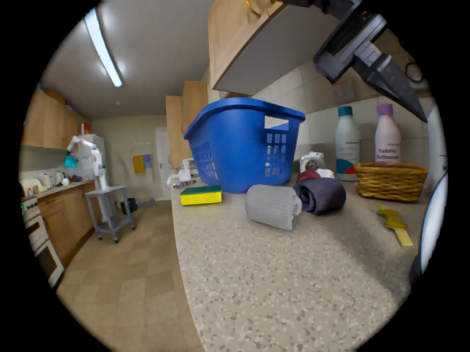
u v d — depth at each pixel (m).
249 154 0.321
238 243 0.147
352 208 0.183
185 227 0.194
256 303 0.072
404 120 0.210
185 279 0.097
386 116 0.222
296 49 0.396
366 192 0.204
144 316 0.523
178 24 0.806
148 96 2.077
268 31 0.317
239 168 0.330
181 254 0.132
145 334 0.392
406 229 0.084
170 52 1.169
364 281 0.061
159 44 1.000
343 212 0.178
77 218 1.108
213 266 0.113
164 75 1.589
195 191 0.293
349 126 0.320
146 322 0.482
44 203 0.565
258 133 0.317
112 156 2.611
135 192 2.949
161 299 0.695
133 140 2.844
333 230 0.141
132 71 1.292
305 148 0.580
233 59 0.471
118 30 0.612
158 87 1.868
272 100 0.711
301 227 0.163
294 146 0.416
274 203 0.165
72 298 0.357
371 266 0.070
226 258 0.124
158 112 2.942
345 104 0.382
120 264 0.983
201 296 0.080
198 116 0.330
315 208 0.182
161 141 3.080
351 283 0.065
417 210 0.100
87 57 0.699
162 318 0.543
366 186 0.201
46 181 0.744
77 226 1.065
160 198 3.265
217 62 0.605
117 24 0.541
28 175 0.505
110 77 1.224
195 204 0.298
